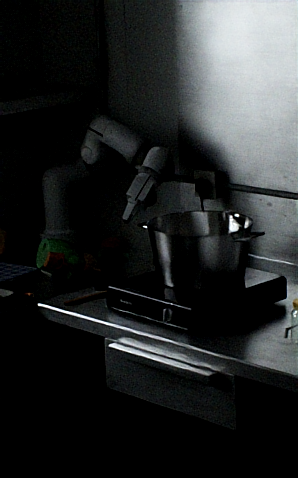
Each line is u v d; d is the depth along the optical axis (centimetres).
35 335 437.6
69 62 410.5
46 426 448.4
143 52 385.1
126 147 372.2
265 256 367.2
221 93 365.2
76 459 453.9
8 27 407.4
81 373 441.4
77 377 443.5
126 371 331.2
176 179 383.2
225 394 306.2
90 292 359.4
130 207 364.1
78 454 452.4
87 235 422.9
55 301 352.2
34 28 415.2
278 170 356.0
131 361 328.9
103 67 397.9
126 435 430.9
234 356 301.6
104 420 437.8
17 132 417.2
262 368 294.6
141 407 422.0
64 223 398.7
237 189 366.1
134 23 385.2
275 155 355.6
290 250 359.2
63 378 357.1
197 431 404.6
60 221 397.9
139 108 391.7
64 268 365.4
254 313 333.9
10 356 352.9
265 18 347.5
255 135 359.4
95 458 445.8
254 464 389.1
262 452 385.5
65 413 359.9
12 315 346.5
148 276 345.8
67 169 398.3
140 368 326.9
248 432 388.0
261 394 311.6
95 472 447.5
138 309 331.9
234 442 393.4
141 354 320.7
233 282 333.2
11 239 420.7
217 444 399.2
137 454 428.7
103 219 415.2
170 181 388.8
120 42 391.2
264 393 312.4
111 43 394.4
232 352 304.5
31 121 417.0
